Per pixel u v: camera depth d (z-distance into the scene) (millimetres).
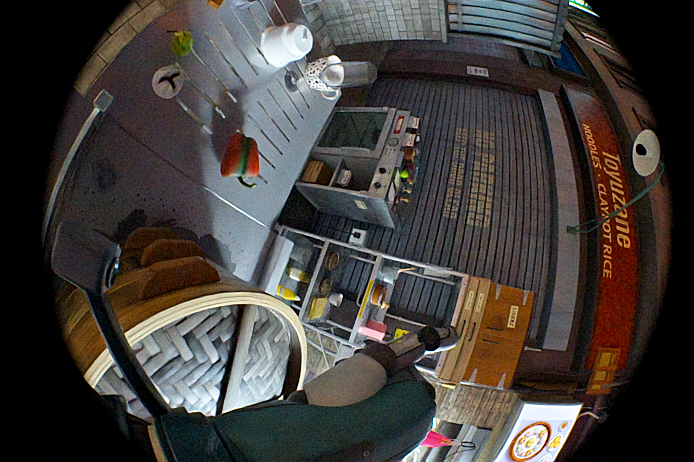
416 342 117
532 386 1005
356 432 63
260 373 283
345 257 1804
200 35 237
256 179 476
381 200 1413
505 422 1037
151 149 241
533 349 1188
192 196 336
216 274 212
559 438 689
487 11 1070
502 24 1113
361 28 1577
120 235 215
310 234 1558
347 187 1799
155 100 220
